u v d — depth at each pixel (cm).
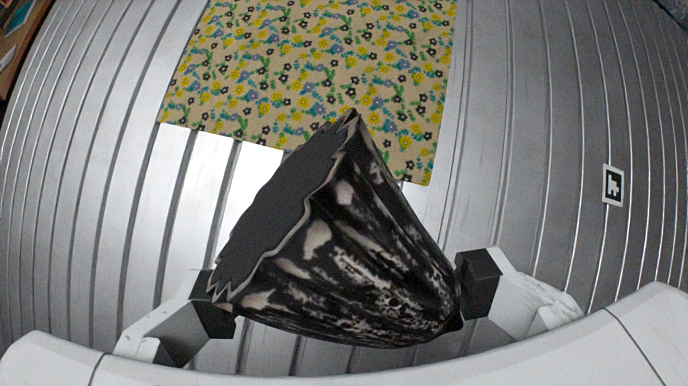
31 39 65.9
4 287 32.5
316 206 6.0
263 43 34.9
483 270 8.9
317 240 5.5
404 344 8.2
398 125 32.7
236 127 33.5
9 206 34.5
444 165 32.0
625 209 29.9
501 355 5.2
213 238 33.1
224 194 33.9
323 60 34.1
